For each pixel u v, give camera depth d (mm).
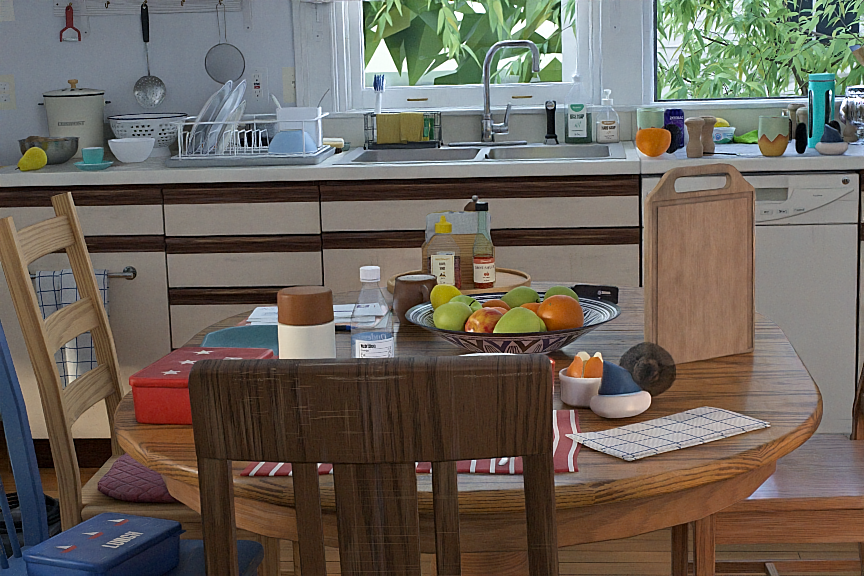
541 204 4411
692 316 2604
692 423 2220
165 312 4571
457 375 1563
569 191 4406
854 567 3237
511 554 2699
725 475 2061
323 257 4497
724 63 6656
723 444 2127
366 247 4478
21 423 2653
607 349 2737
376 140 4908
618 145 4786
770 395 2383
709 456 2073
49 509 3398
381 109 5063
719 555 3843
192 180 4472
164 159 4821
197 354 2457
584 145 4830
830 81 4476
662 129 4382
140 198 4530
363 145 5065
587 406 2334
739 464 2076
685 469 2025
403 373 1561
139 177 4485
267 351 2464
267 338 2861
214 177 4465
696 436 2144
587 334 2867
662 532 4022
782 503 2809
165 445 2207
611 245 4413
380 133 4853
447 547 1652
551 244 4426
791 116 4830
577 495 1966
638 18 4912
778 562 3242
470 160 4456
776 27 6544
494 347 2631
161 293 4561
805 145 4404
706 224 2591
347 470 1620
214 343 2859
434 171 4402
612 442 2128
